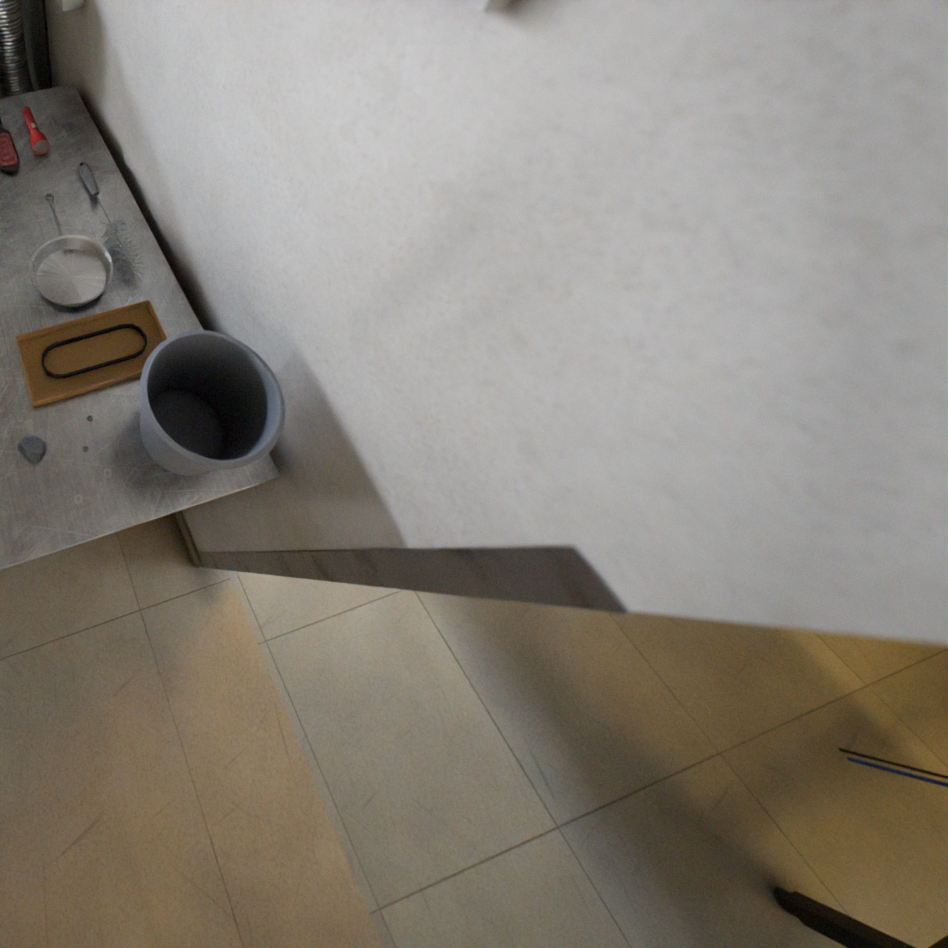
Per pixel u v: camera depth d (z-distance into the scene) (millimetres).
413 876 931
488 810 975
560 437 274
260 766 1032
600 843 941
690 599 234
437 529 386
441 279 323
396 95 320
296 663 1130
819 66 161
